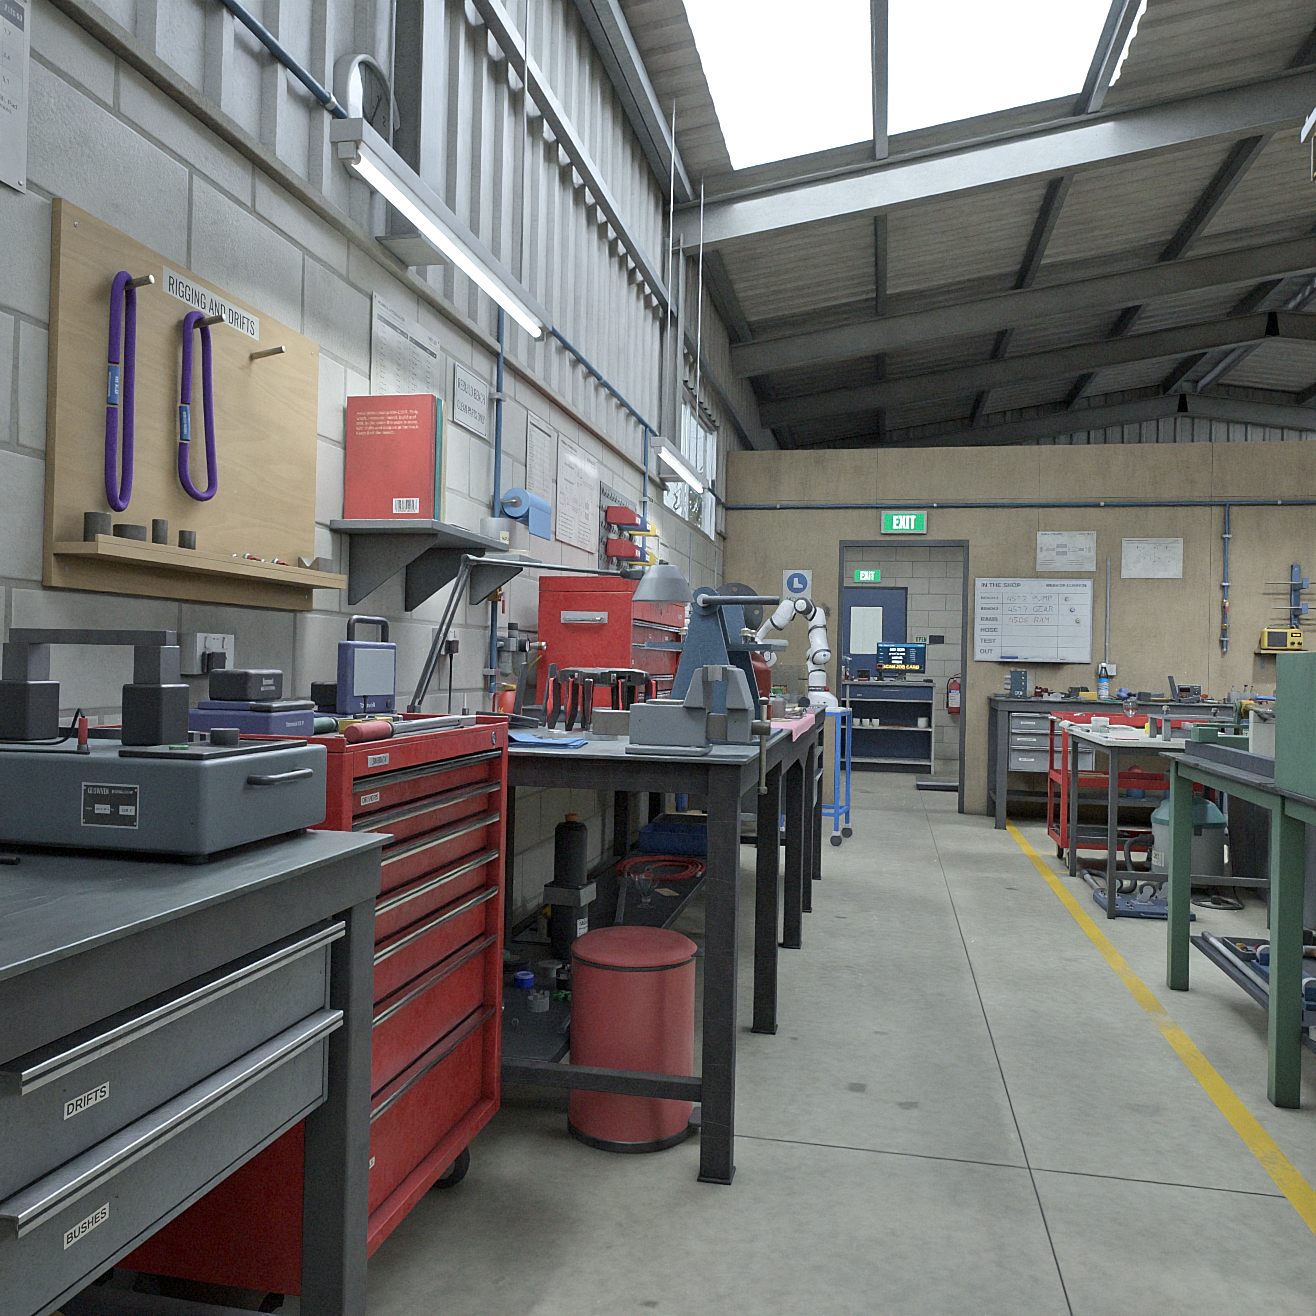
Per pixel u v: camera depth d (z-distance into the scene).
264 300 2.255
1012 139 5.742
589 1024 2.467
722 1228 2.117
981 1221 2.165
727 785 2.308
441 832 1.983
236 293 2.158
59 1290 0.945
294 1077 1.320
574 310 4.471
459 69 3.187
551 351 4.109
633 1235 2.084
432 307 3.084
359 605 2.687
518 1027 2.640
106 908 1.020
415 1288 1.893
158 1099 1.070
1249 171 6.999
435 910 2.033
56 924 0.957
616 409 5.202
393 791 1.840
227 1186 1.639
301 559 2.340
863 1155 2.446
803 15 4.750
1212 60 5.592
